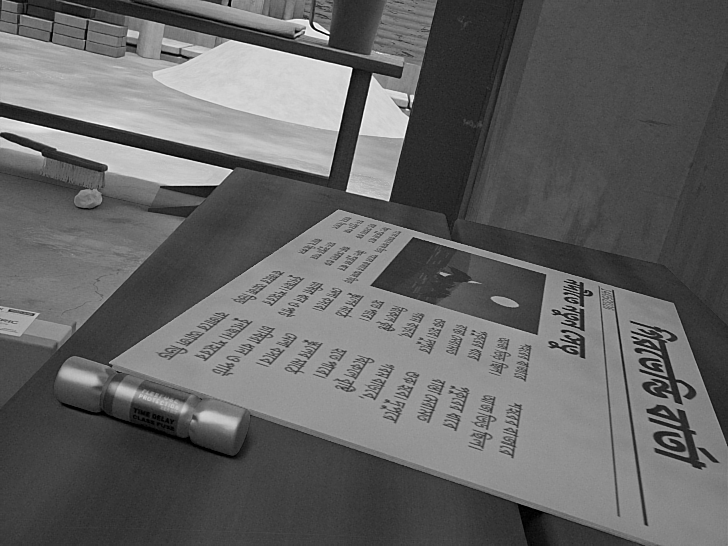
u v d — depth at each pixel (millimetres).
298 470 234
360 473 240
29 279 1454
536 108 639
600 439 291
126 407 232
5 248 1565
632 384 347
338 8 1870
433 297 397
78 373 234
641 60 626
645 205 657
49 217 1786
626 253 669
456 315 380
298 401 268
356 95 1881
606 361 366
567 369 347
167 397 232
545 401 311
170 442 234
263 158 4257
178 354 281
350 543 208
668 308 470
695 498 266
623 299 467
